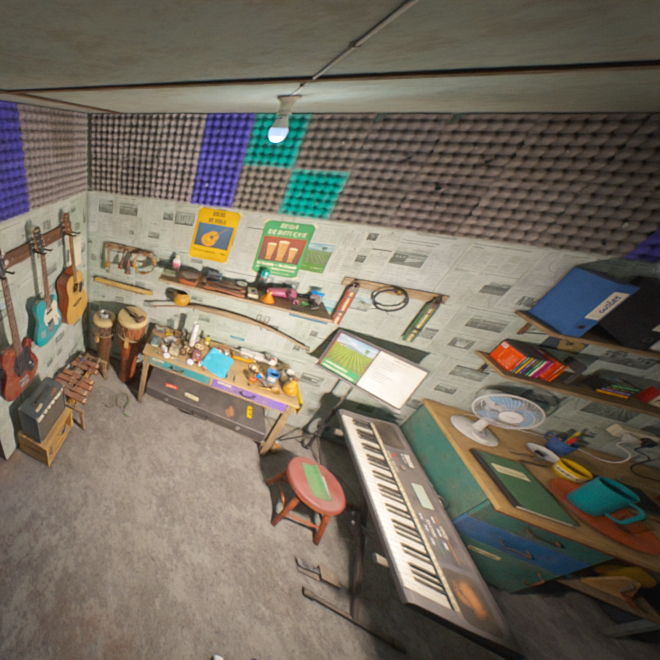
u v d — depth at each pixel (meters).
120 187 2.180
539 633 1.470
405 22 0.318
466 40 0.369
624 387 1.339
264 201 1.792
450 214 1.421
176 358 2.237
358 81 0.652
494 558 1.507
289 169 1.637
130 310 2.570
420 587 1.091
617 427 1.503
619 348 1.242
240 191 1.815
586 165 1.163
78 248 2.463
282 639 1.431
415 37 0.364
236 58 0.487
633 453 1.534
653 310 1.183
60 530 1.798
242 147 1.684
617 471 1.496
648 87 0.627
